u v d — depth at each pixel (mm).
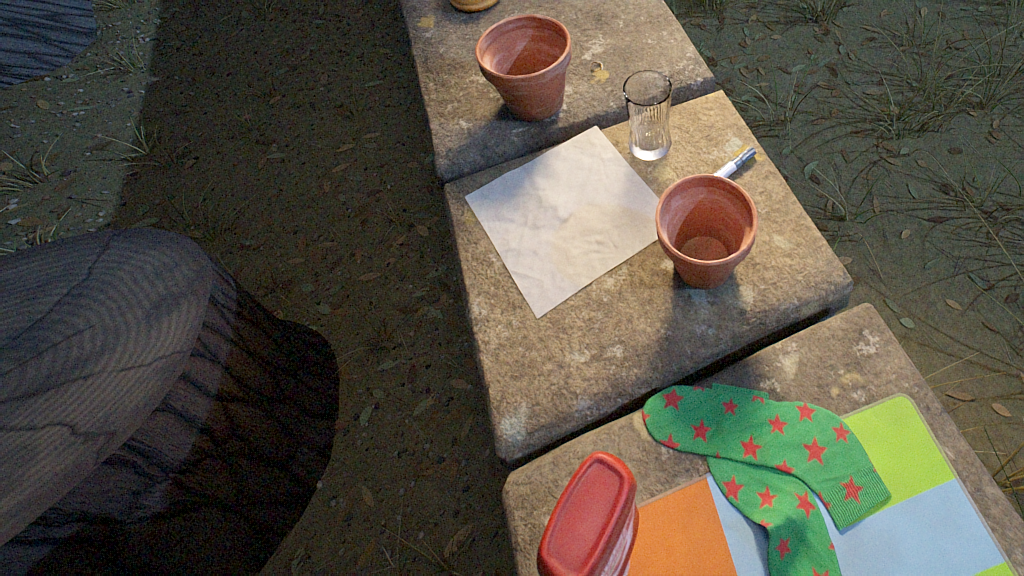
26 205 1769
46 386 1020
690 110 992
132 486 1002
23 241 1659
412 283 1568
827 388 708
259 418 1178
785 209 866
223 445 1111
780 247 827
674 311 770
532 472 658
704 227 822
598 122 993
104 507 985
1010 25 2191
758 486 642
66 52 2118
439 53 1091
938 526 627
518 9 1171
